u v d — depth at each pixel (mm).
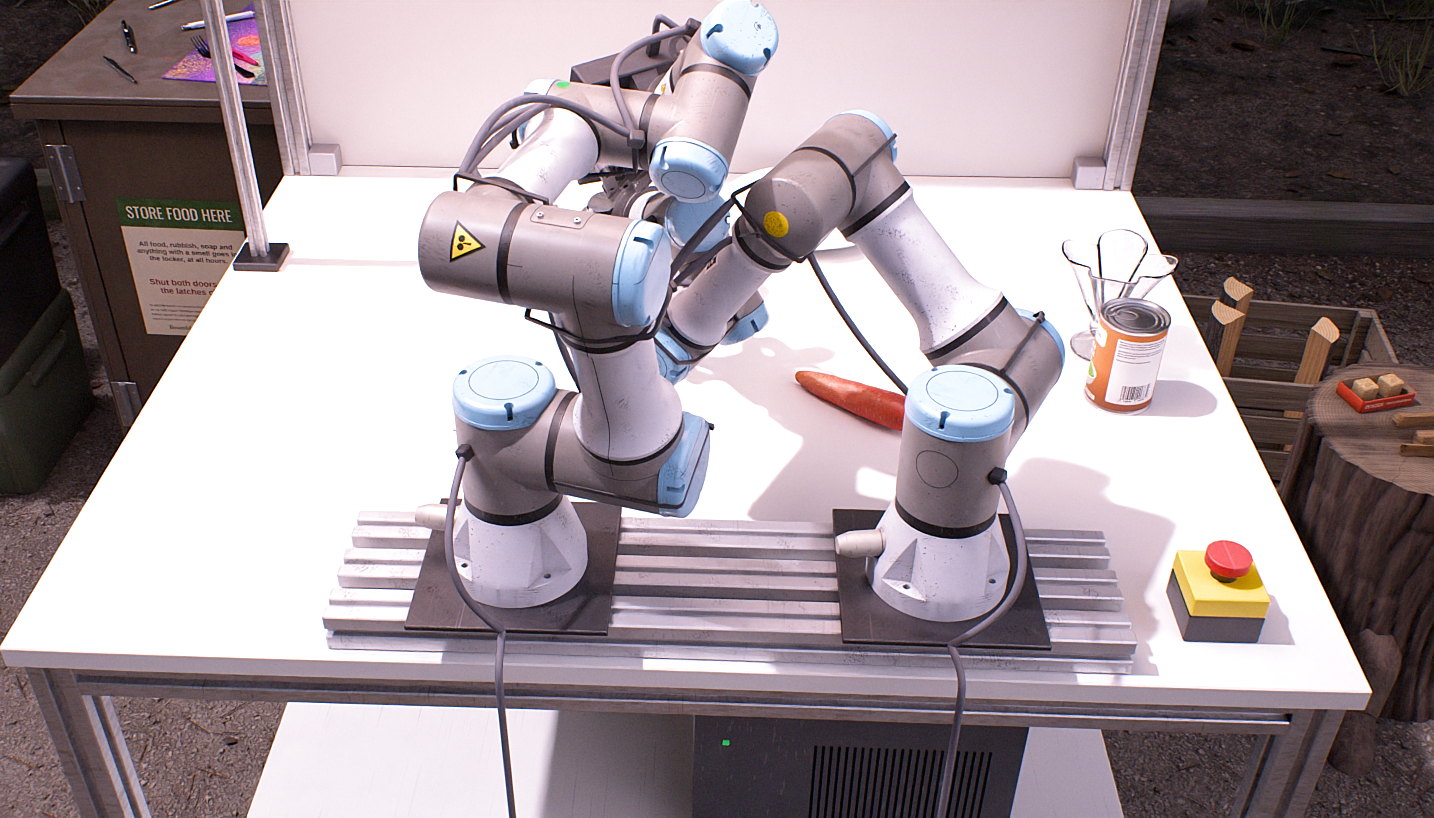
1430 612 2276
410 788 1988
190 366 1661
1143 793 2270
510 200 999
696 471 1175
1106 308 1558
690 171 1112
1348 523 2257
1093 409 1584
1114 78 1969
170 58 2331
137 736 2373
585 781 1997
